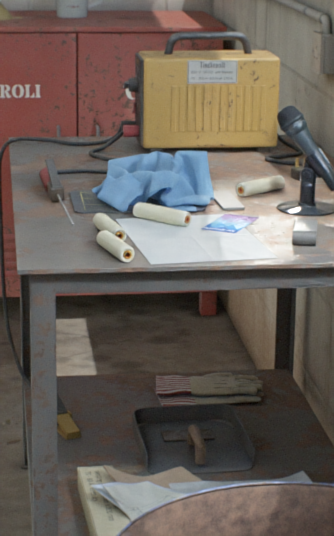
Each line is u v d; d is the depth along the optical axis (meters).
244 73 3.035
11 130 4.285
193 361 4.130
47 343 2.237
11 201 4.346
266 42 3.822
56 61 4.244
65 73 4.258
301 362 3.467
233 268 2.221
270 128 3.076
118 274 2.224
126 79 4.287
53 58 4.241
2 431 3.601
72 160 2.982
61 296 4.731
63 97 4.277
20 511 3.159
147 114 3.032
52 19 4.400
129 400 3.226
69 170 2.848
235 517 2.238
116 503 2.572
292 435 3.041
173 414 3.095
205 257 2.255
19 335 4.334
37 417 2.270
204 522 2.216
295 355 3.535
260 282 2.259
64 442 2.986
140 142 3.052
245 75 3.036
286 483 2.241
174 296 4.749
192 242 2.343
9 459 3.433
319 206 2.579
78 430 3.009
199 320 4.503
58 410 3.059
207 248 2.308
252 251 2.294
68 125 4.303
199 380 3.260
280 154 3.030
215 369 4.067
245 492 2.231
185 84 3.025
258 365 4.047
